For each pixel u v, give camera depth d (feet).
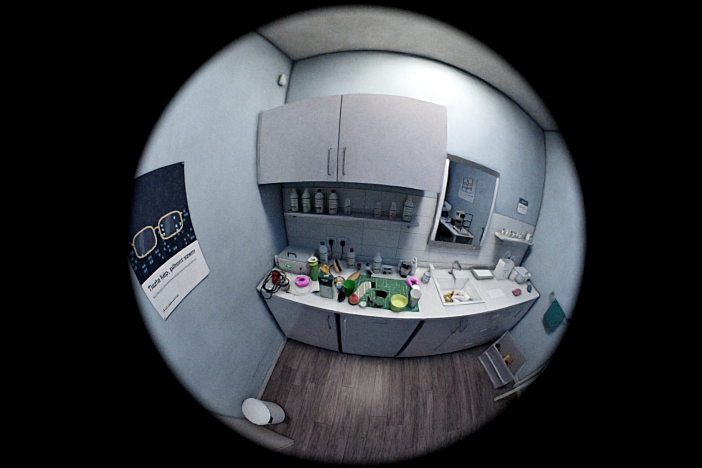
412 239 3.734
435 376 2.824
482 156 2.465
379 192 3.354
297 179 2.506
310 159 2.321
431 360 3.451
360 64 1.897
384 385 2.834
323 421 1.560
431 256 3.865
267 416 0.902
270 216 3.328
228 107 1.126
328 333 3.214
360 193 3.427
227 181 1.800
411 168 2.174
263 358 2.611
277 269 3.574
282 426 1.013
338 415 1.828
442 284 3.572
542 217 2.235
